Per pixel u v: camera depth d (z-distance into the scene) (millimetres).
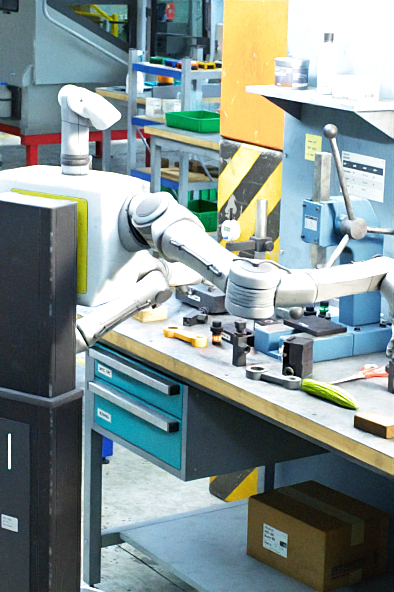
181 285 3915
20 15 11203
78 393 3387
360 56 4263
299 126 4531
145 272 3780
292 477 4751
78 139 3415
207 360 3844
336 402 3509
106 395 4190
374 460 3230
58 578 3433
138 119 9067
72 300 3345
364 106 4043
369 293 3974
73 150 3408
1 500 3442
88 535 4442
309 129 4492
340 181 3767
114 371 4200
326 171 3833
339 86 4154
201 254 3135
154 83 10042
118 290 3429
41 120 11348
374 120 4118
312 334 3867
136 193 3387
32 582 3439
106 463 5568
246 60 4841
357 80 4093
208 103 9547
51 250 3257
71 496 3428
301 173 4547
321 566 4099
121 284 3423
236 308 3018
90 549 4448
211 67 8774
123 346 4073
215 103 9612
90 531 4435
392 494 4349
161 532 4496
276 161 4764
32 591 3444
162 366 3915
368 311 3985
